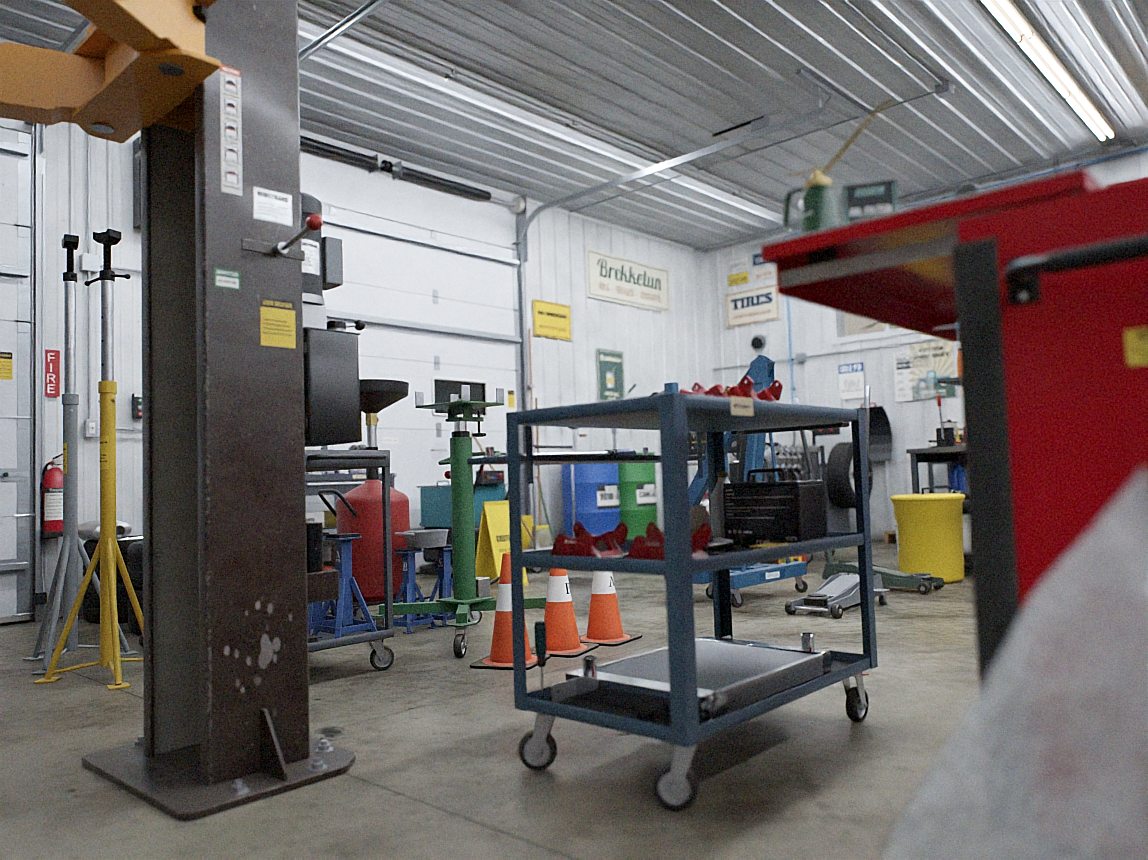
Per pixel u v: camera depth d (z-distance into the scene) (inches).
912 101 267.17
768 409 86.28
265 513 89.41
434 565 276.51
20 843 73.14
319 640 136.25
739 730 98.68
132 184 233.03
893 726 98.20
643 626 171.20
